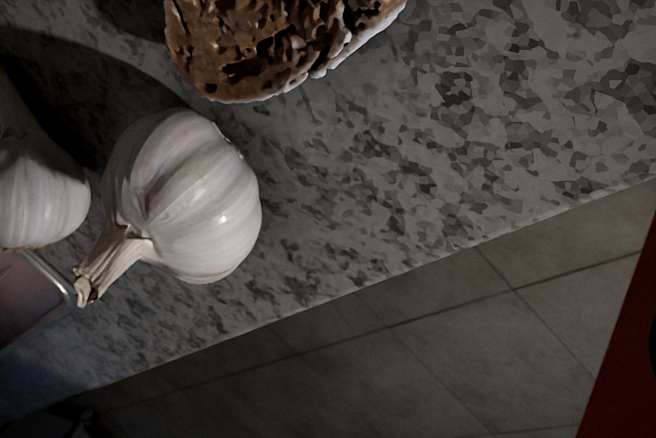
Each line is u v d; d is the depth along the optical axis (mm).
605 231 1323
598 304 1450
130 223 245
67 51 275
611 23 171
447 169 224
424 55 201
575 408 1702
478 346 1722
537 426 1821
